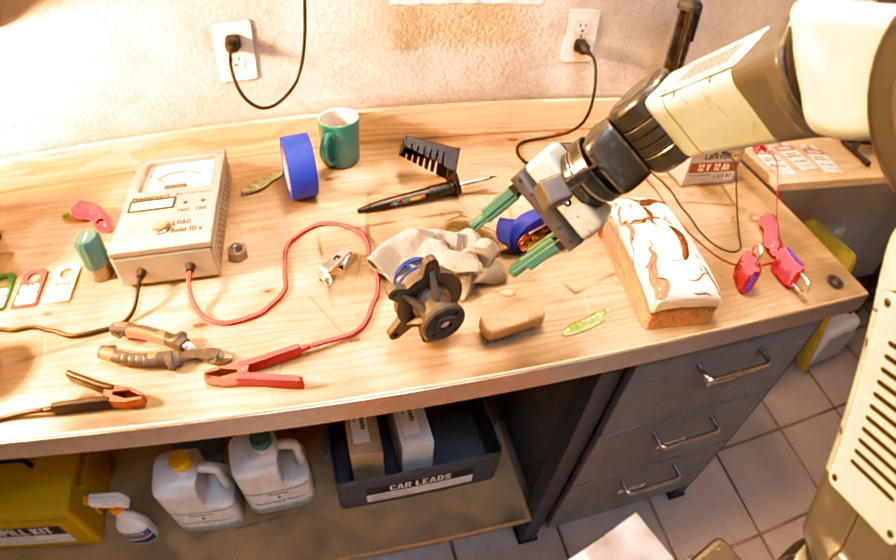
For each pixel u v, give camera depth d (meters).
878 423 0.213
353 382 0.694
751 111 0.304
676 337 0.777
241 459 1.107
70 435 0.599
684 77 0.375
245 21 0.896
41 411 0.602
